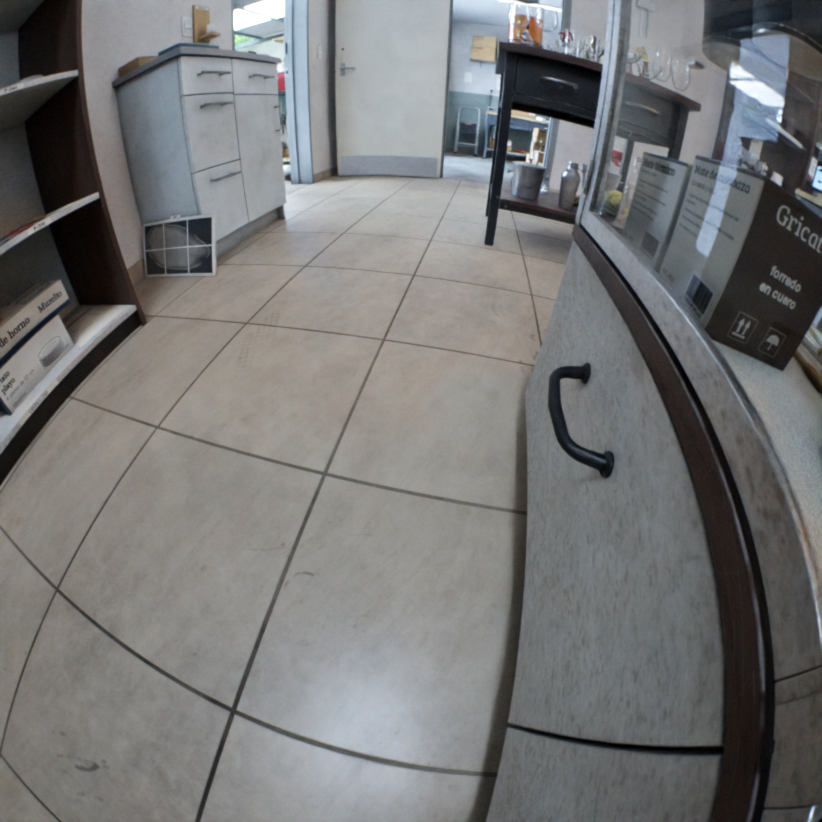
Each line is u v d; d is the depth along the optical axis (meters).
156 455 0.580
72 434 0.599
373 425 0.654
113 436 0.605
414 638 0.396
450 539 0.499
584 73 0.754
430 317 0.928
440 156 2.552
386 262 1.195
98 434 0.605
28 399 0.565
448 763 0.274
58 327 0.647
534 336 0.887
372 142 2.490
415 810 0.226
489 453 0.614
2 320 0.494
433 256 1.252
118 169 0.870
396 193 2.124
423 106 2.224
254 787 0.231
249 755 0.263
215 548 0.467
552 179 2.496
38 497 0.472
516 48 0.739
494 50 3.564
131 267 1.127
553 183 2.519
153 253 1.144
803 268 0.113
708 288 0.173
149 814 0.154
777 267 0.125
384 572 0.461
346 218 1.630
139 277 1.188
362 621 0.410
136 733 0.243
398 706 0.330
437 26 1.657
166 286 1.117
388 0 1.485
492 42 3.460
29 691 0.212
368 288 1.043
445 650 0.384
